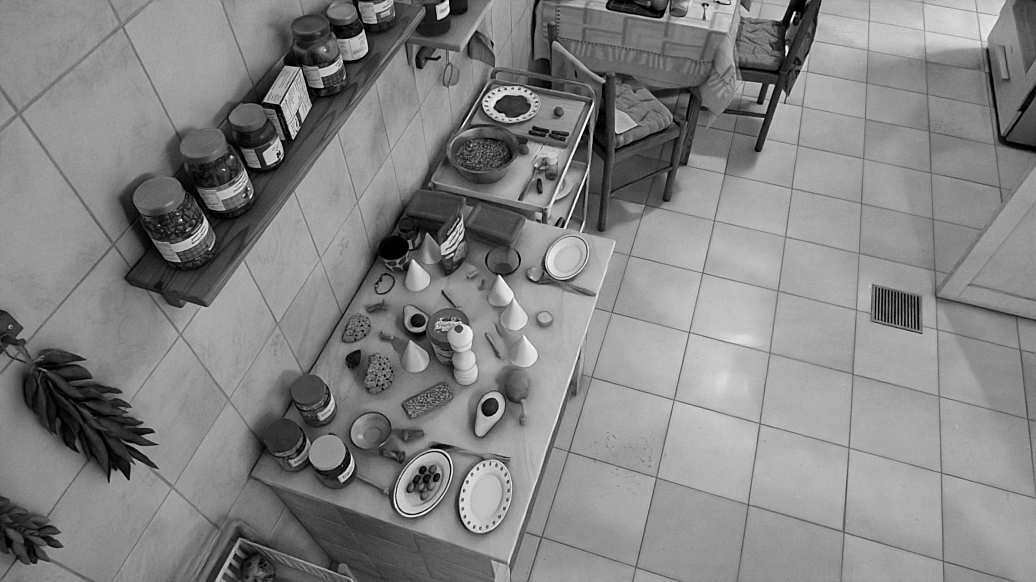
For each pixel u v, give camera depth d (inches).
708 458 95.98
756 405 100.84
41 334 37.79
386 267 76.56
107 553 47.15
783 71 118.62
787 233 120.85
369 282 76.05
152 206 38.83
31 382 36.57
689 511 91.52
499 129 87.79
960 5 164.76
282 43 52.14
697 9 110.31
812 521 90.55
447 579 74.42
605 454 96.38
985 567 86.67
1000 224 97.54
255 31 48.81
